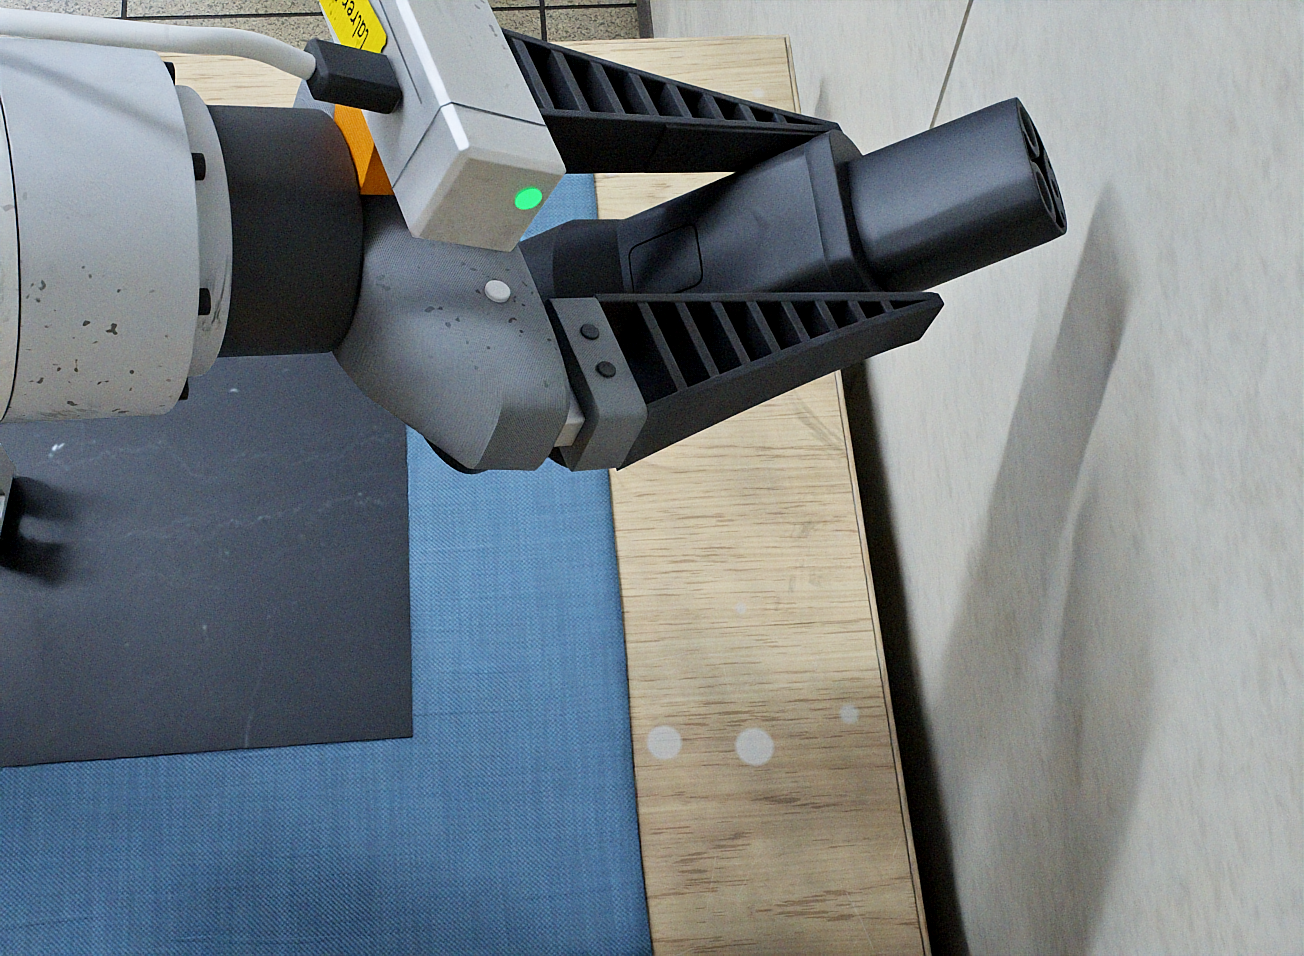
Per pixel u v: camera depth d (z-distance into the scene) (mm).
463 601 714
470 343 372
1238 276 403
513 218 350
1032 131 465
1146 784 481
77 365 347
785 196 468
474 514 732
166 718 685
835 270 453
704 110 474
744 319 426
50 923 648
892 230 458
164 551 716
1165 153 443
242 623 704
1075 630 533
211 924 650
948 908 716
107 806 669
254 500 729
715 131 467
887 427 778
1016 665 598
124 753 678
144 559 714
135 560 714
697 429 415
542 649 705
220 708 688
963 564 660
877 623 720
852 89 816
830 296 439
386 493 733
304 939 649
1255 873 413
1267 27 383
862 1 785
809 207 463
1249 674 409
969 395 639
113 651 696
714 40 856
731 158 479
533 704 695
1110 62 478
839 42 840
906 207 458
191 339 355
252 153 368
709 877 669
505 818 674
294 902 655
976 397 629
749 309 424
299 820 670
